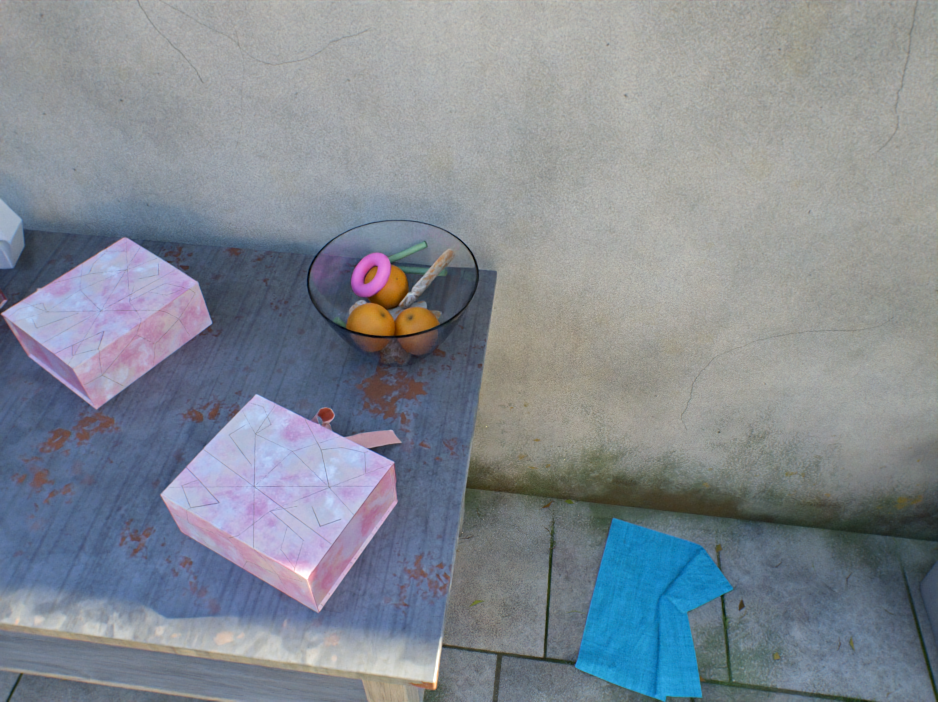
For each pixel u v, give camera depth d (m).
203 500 0.917
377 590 0.938
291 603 0.928
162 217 1.391
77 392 1.144
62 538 0.986
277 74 1.145
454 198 1.272
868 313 1.337
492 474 1.878
